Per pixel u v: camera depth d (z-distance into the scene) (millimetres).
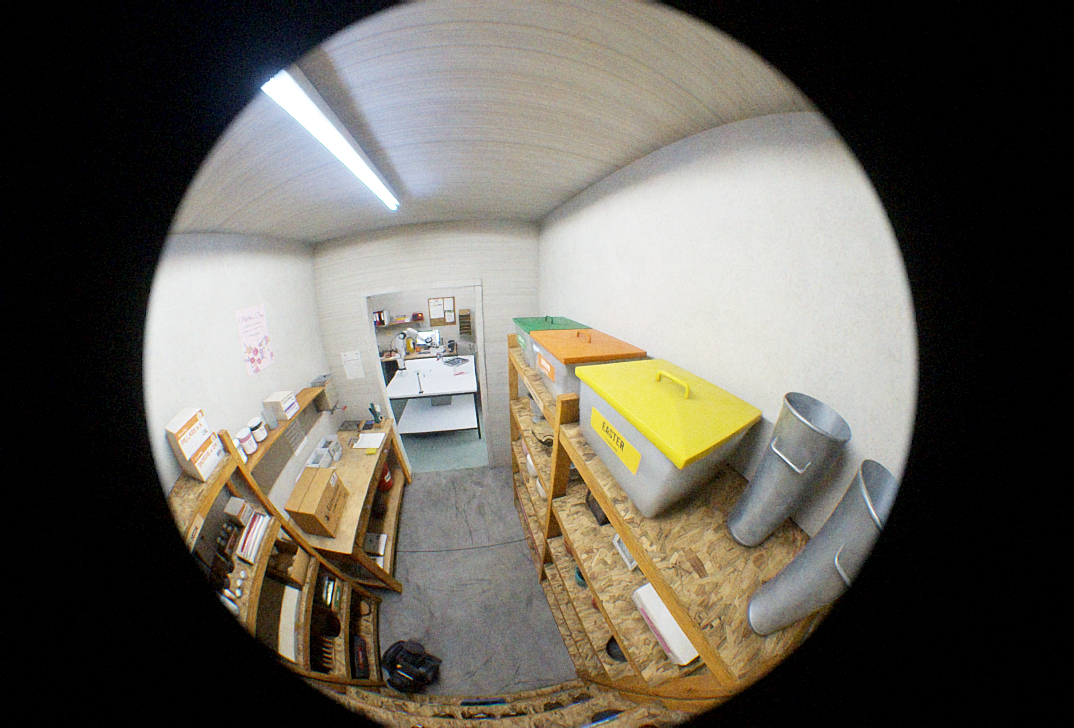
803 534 165
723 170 331
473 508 2073
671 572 249
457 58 157
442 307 4799
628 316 918
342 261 1461
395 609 911
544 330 1083
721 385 517
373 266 1578
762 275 345
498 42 123
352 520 946
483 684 446
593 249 1098
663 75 156
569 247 1358
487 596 1204
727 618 115
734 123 199
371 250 1521
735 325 455
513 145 616
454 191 1043
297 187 434
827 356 202
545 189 1082
